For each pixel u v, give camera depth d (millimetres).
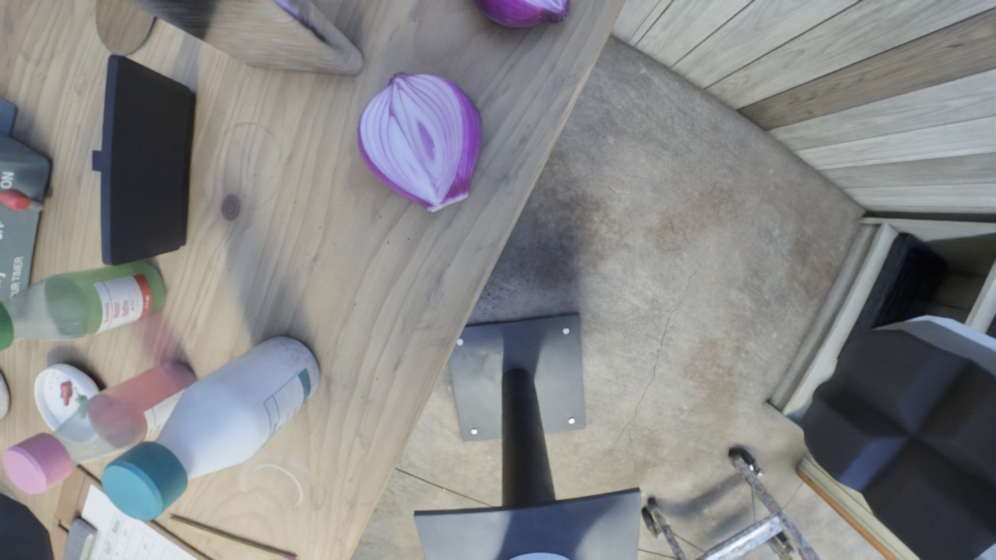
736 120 1077
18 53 211
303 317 246
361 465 264
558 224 1119
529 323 1147
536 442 777
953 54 457
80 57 214
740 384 1210
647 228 1124
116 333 246
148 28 210
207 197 232
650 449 1240
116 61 144
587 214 1115
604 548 466
